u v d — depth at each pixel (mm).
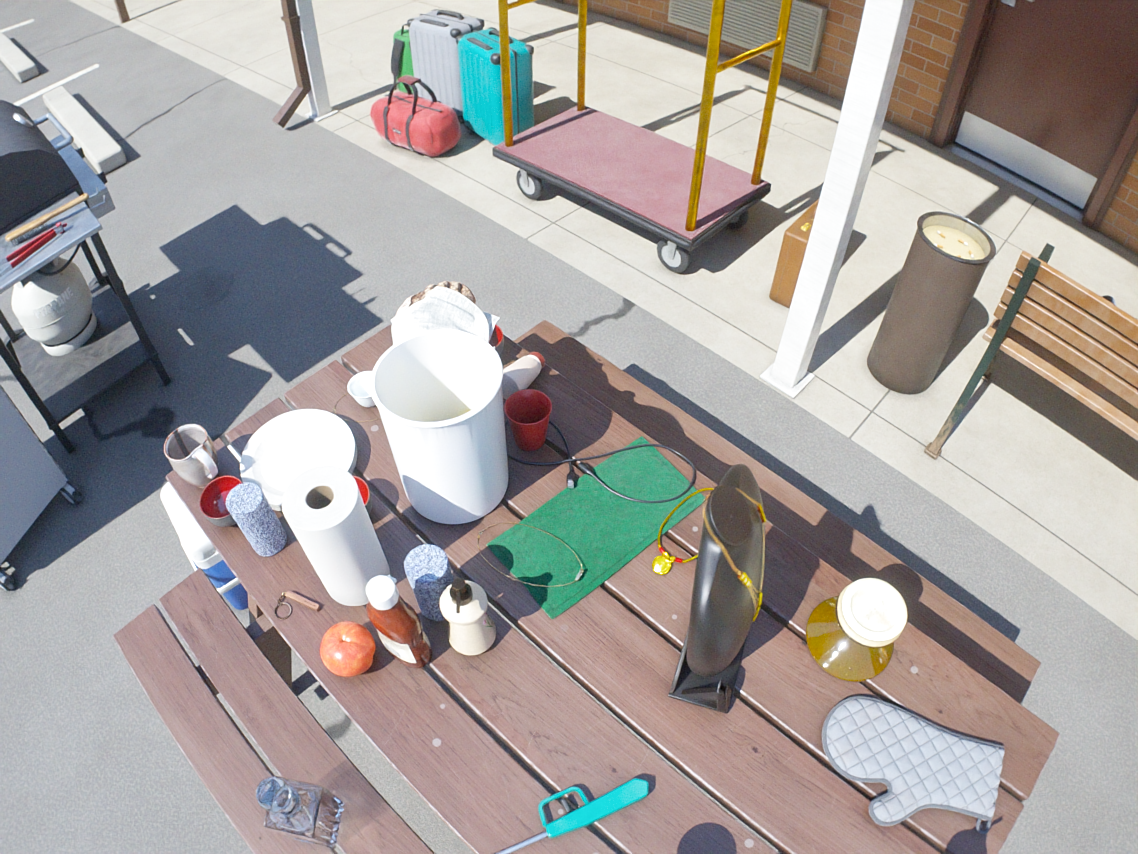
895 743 961
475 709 1030
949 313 2112
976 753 941
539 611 1132
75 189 1755
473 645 1053
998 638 1387
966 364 2514
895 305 2241
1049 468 2210
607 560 1187
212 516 1203
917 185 3310
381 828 1162
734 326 2609
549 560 1186
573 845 906
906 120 3662
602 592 1154
